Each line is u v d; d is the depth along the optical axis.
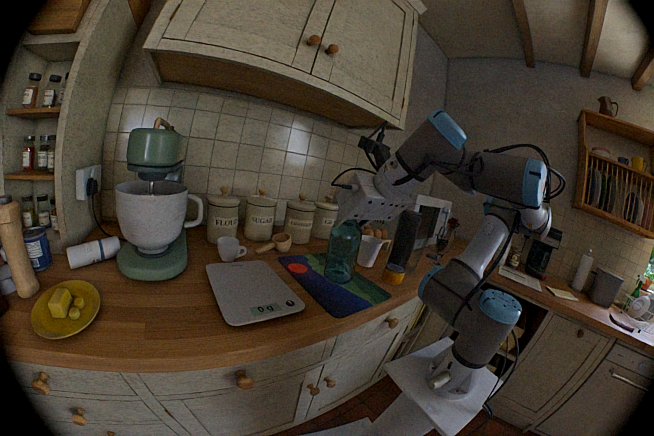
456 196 1.551
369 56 0.588
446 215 1.010
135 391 0.151
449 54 1.395
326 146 0.968
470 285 0.316
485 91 1.251
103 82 0.233
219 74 0.459
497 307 0.226
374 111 0.666
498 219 0.351
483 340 0.229
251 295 0.384
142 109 0.430
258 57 0.389
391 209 0.361
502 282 0.764
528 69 0.872
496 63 1.098
